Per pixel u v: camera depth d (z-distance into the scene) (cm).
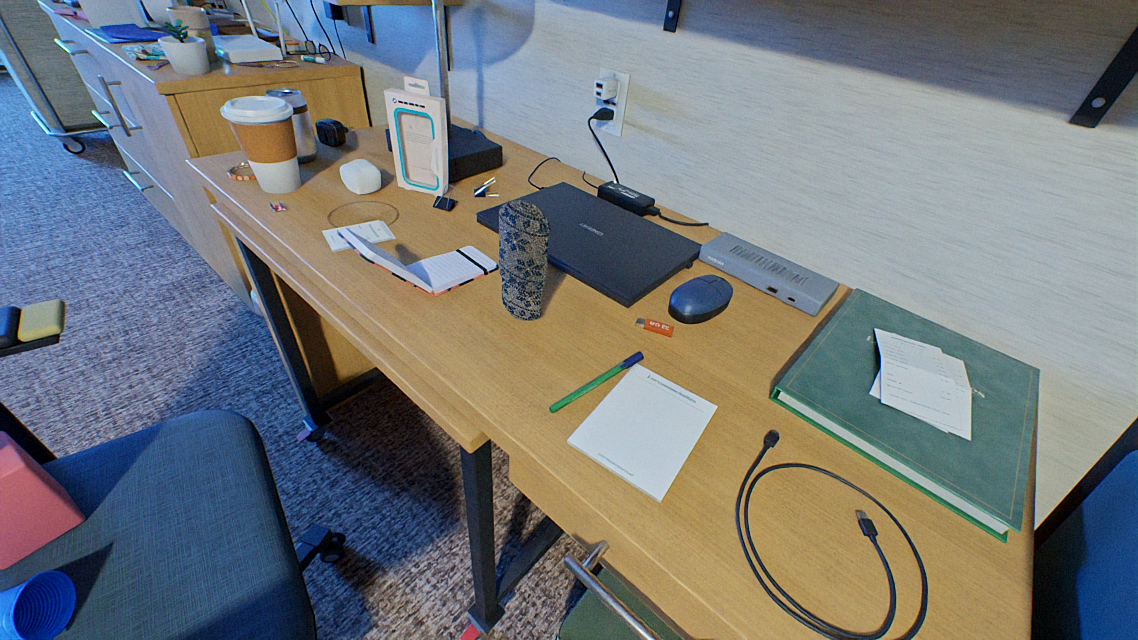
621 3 82.4
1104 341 60.1
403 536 110.3
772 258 74.3
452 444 131.2
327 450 125.6
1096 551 40.4
